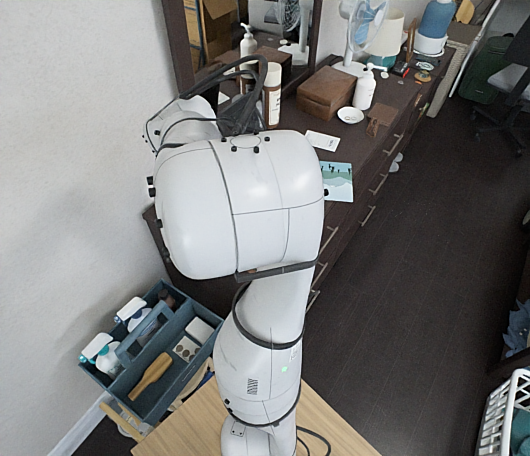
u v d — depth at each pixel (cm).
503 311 176.9
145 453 73.7
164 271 136.7
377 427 145.0
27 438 112.5
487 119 277.2
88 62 71.6
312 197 21.3
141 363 107.0
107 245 103.1
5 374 91.7
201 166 19.9
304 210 21.1
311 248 23.3
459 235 206.1
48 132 71.5
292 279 26.0
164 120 42.8
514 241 204.0
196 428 77.0
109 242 103.3
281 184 20.5
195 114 39.7
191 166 19.9
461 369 159.4
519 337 156.6
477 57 271.6
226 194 19.7
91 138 81.5
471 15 266.5
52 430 121.3
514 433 134.3
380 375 158.1
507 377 150.9
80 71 71.1
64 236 88.0
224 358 32.9
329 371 159.1
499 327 171.7
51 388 110.1
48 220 81.6
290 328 29.1
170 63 90.9
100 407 136.0
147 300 119.3
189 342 119.1
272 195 20.3
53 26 63.3
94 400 136.0
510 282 187.2
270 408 34.6
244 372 31.5
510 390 129.0
